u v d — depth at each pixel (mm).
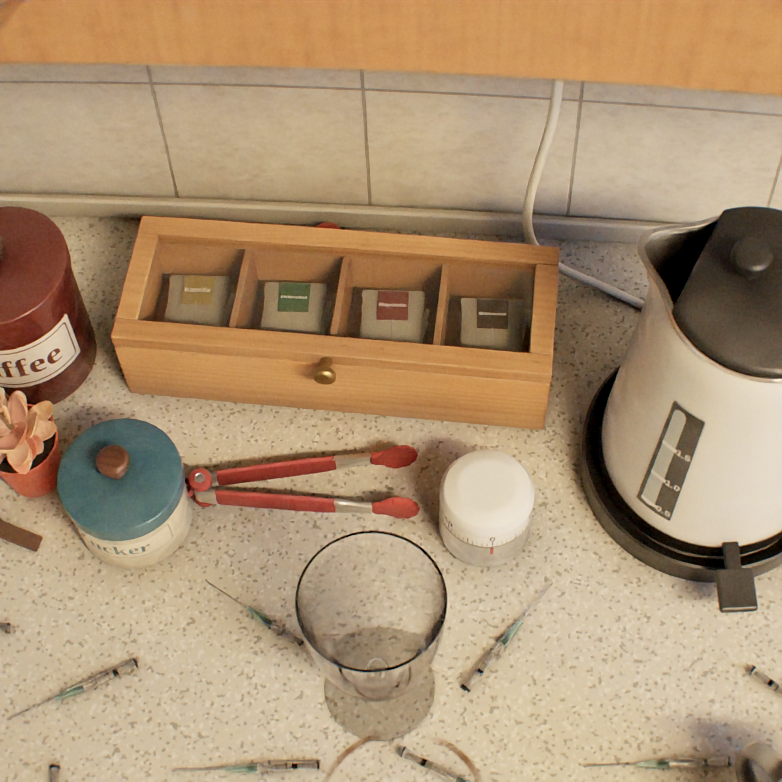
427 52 491
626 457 919
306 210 1091
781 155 999
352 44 490
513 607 947
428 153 1034
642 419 881
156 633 943
